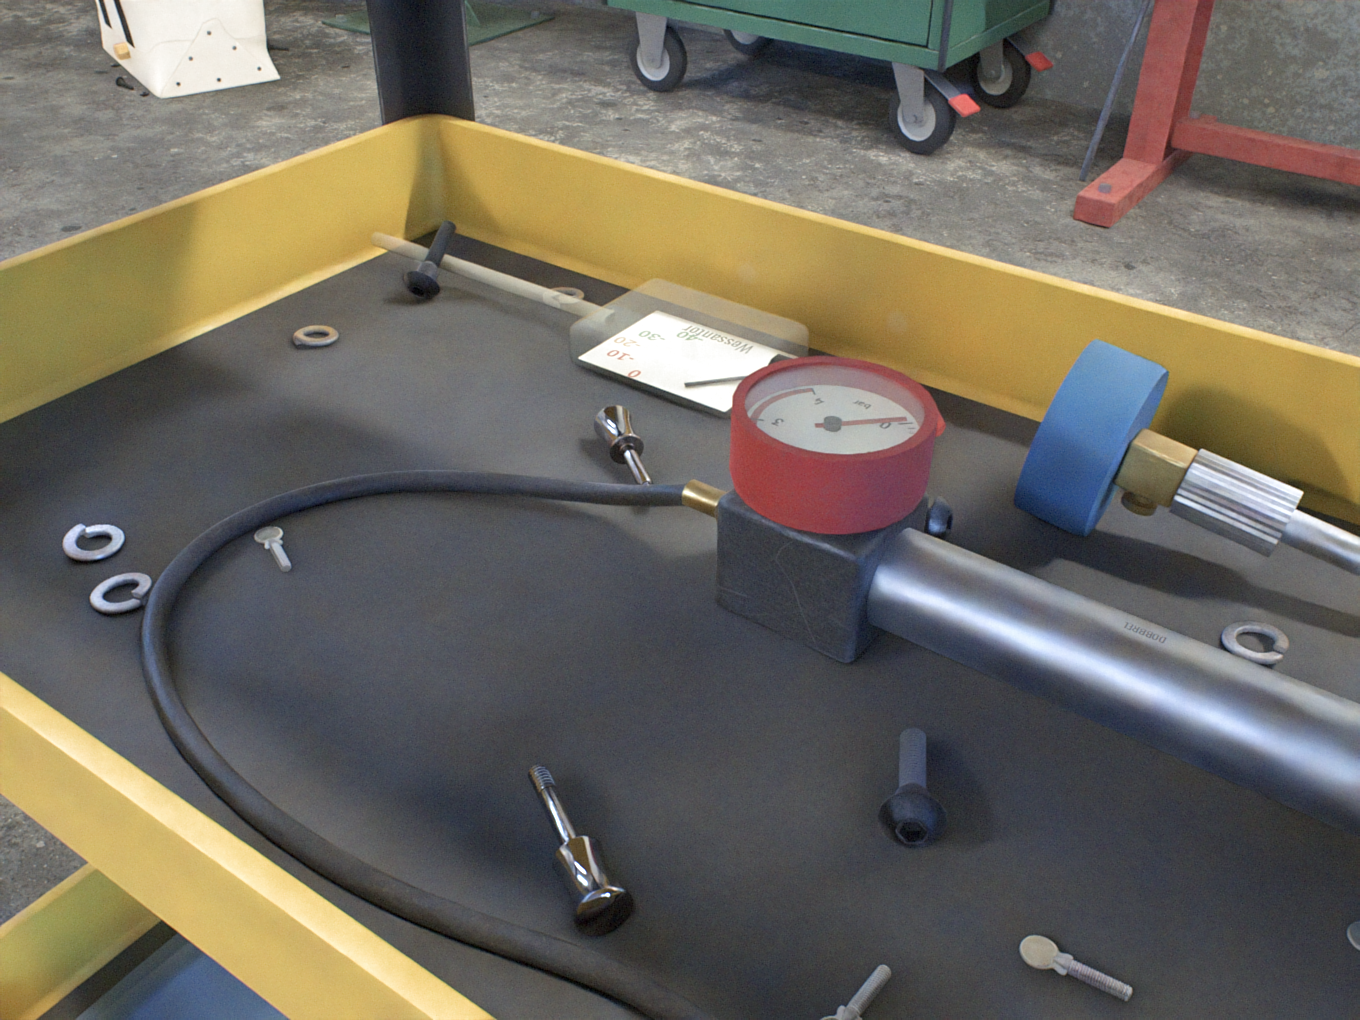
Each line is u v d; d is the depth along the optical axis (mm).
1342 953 331
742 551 420
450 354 592
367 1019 281
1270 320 1680
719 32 2791
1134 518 490
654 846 358
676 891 345
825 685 412
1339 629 437
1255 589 455
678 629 434
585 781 377
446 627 434
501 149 665
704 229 612
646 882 348
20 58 2590
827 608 410
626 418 522
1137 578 459
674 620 438
